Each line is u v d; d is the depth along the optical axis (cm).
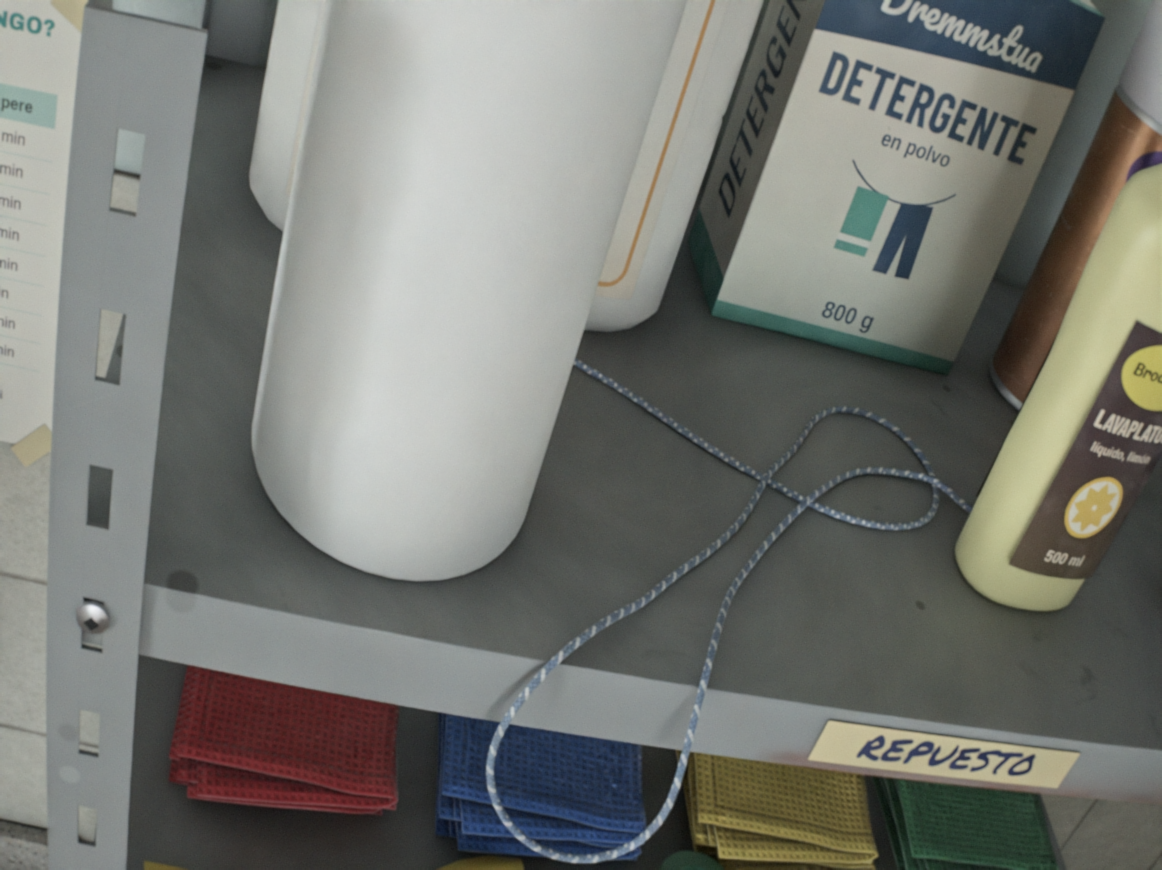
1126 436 50.3
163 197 32.9
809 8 57.1
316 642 42.8
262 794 70.7
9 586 87.2
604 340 59.7
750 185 61.6
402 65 35.2
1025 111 60.1
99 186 32.5
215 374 49.0
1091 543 53.8
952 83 58.8
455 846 76.0
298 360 41.7
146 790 71.0
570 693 45.4
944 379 68.5
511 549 47.8
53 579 39.8
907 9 56.3
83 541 39.0
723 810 80.8
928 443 63.2
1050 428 51.1
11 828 101.0
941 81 58.7
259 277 54.3
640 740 47.2
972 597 55.4
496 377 40.7
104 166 32.2
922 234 63.4
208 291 52.4
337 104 37.3
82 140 31.7
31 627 89.6
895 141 60.2
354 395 40.8
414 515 43.0
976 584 55.4
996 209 63.2
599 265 41.8
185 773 70.6
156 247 33.7
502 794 76.0
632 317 59.9
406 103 35.7
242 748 71.9
